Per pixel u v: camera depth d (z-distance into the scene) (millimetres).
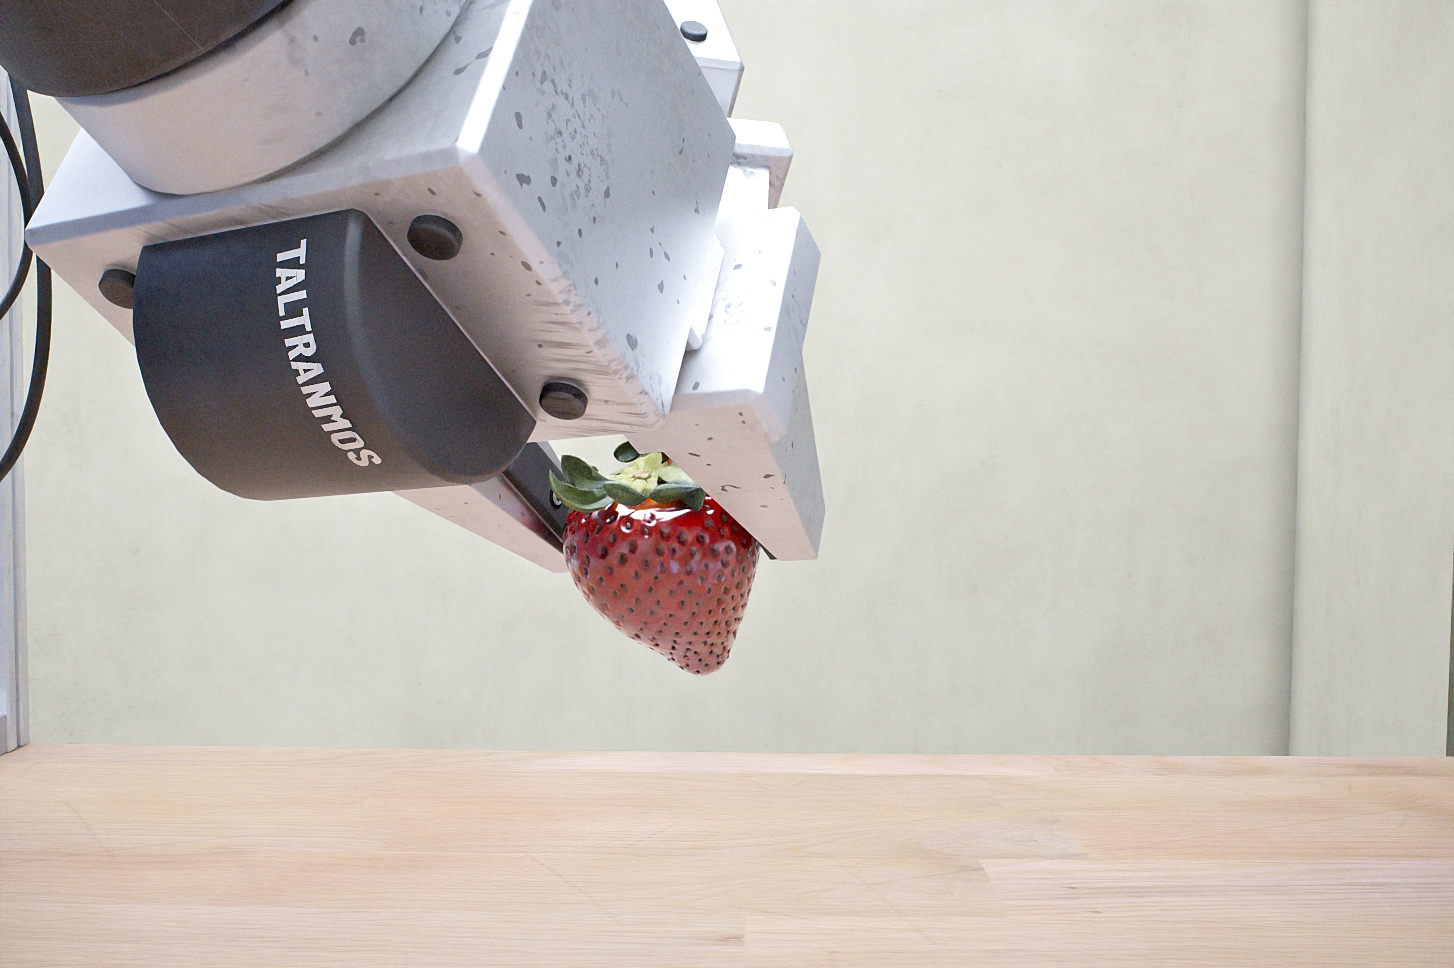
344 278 173
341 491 196
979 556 1932
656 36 207
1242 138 1898
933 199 1909
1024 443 1923
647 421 201
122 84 163
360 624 1951
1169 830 855
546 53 181
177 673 1959
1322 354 1835
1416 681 1564
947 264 1913
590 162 189
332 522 1945
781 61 1903
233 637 1955
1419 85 1565
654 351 201
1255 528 1924
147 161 177
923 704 1943
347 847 811
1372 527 1681
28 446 1947
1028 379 1919
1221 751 1939
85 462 1946
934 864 790
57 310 1937
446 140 167
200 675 1958
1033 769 996
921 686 1942
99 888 738
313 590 1950
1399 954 661
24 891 731
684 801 911
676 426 218
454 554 1944
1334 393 1796
